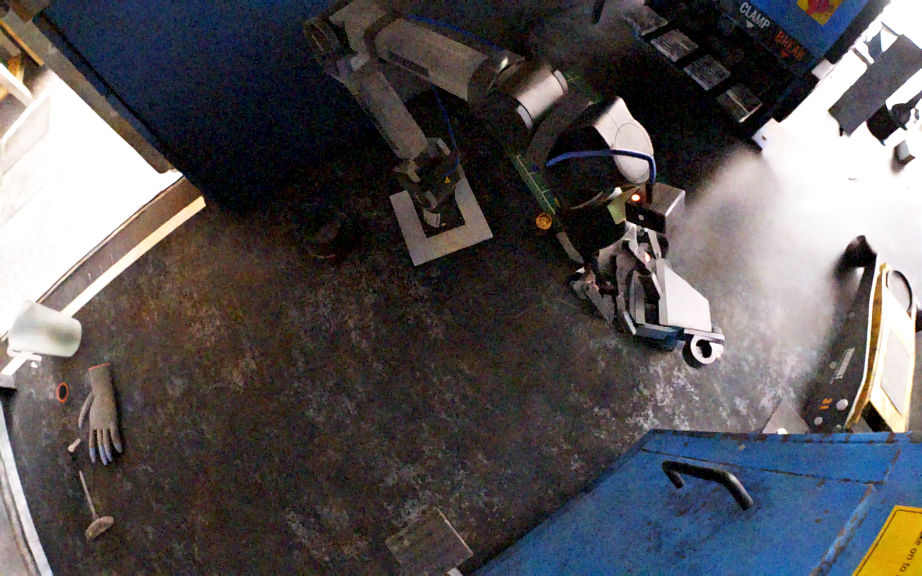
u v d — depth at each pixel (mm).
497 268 735
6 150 1584
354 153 821
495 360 680
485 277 729
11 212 1423
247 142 634
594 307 408
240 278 727
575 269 735
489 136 835
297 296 716
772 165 830
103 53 347
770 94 788
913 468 150
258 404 648
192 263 737
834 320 698
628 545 341
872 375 506
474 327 699
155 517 565
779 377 661
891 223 787
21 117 1682
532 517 591
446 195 664
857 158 857
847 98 634
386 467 618
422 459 624
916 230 783
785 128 876
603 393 660
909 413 521
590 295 397
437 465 621
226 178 663
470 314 707
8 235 1388
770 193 802
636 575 285
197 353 675
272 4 461
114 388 645
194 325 694
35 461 575
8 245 1363
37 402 621
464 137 834
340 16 395
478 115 374
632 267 430
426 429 641
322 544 570
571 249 736
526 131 334
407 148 574
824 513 186
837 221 782
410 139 571
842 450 223
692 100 890
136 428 621
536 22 974
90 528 525
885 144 614
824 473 221
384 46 381
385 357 680
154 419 629
